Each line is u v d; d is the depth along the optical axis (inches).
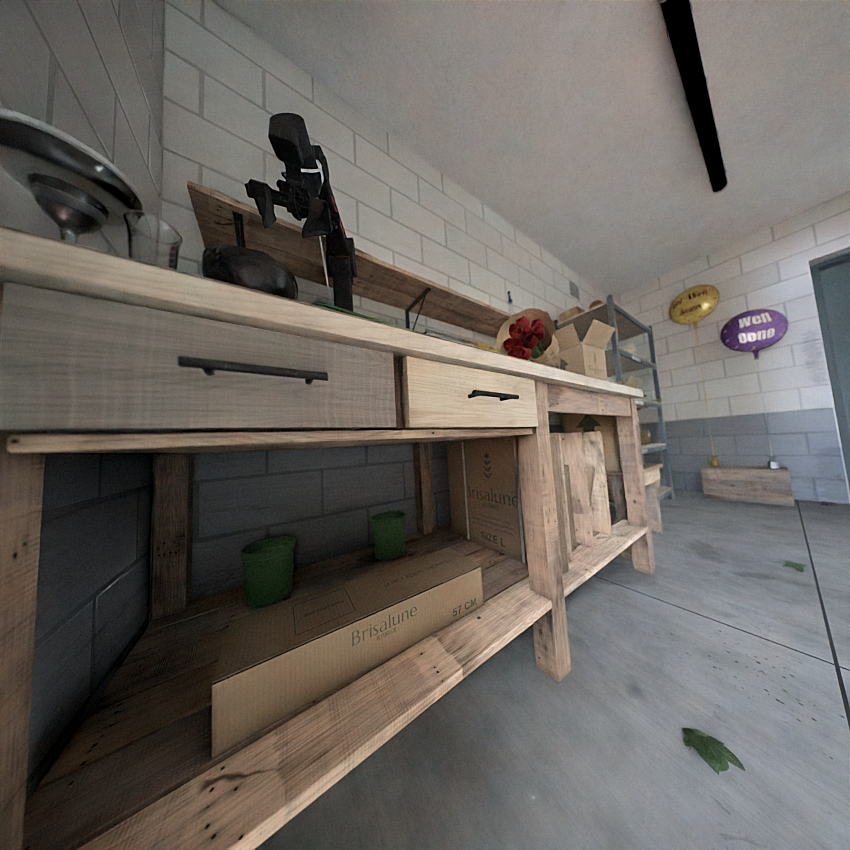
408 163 59.10
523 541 35.46
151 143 30.81
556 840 16.04
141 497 27.74
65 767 14.46
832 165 69.37
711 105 54.19
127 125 25.50
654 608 36.64
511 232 82.17
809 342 83.12
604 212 79.91
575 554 36.97
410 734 22.41
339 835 16.77
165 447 11.61
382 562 37.99
